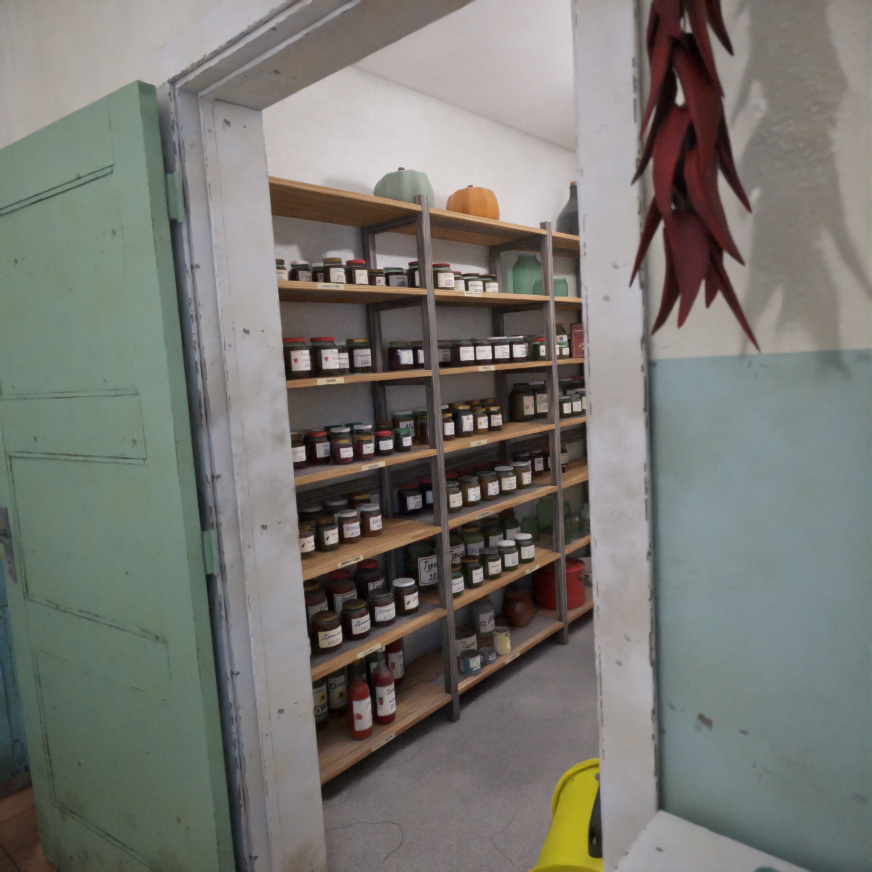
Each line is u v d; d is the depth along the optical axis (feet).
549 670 9.929
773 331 2.235
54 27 5.586
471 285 9.935
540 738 8.187
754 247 2.242
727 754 2.517
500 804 7.026
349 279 7.863
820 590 2.236
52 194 5.016
